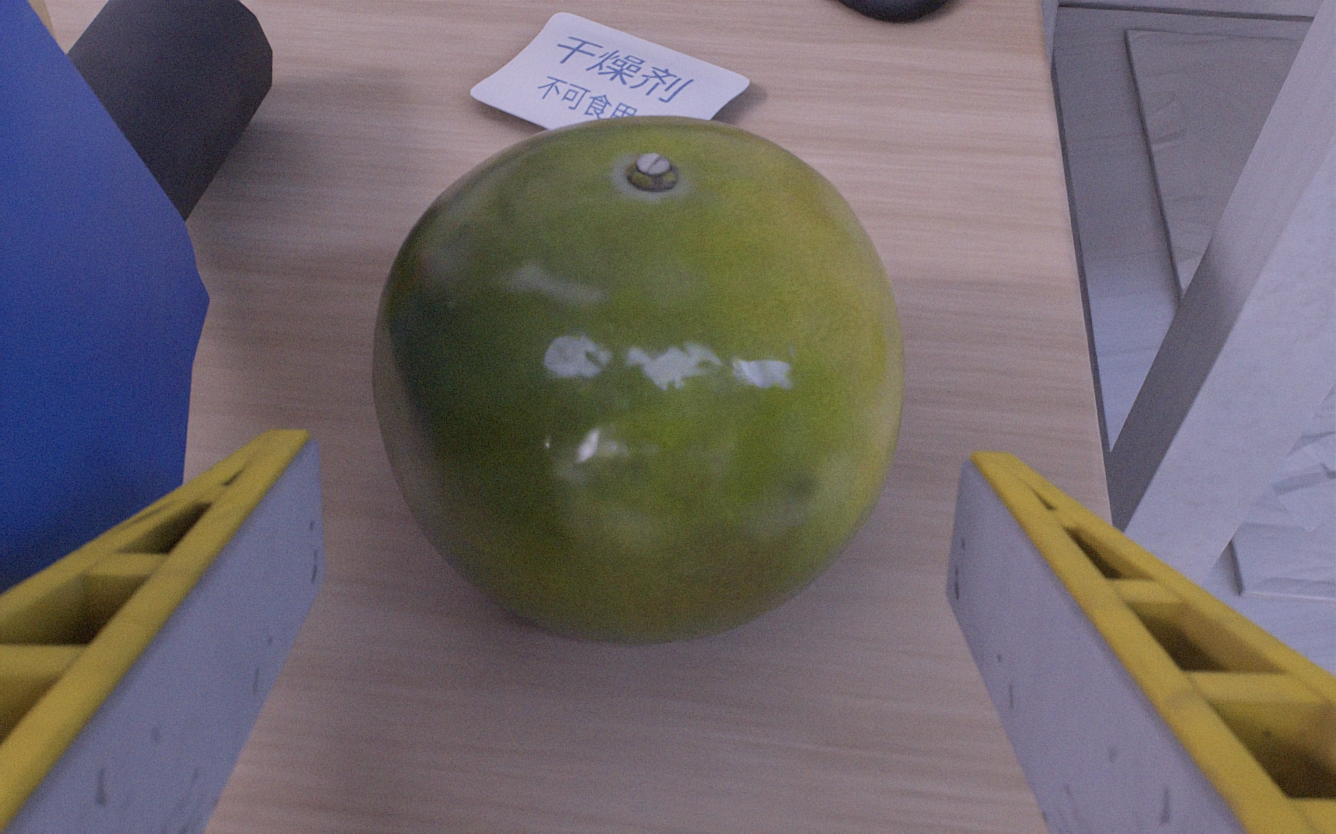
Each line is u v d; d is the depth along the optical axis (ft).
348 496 0.629
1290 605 1.418
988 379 0.678
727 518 0.449
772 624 0.581
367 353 0.691
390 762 0.538
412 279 0.482
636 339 0.434
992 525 0.357
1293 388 0.960
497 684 0.562
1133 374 1.644
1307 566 1.434
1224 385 0.966
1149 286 1.750
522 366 0.439
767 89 0.847
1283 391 0.964
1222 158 1.905
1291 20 2.243
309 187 0.782
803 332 0.451
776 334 0.446
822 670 0.566
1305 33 2.146
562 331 0.437
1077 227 1.832
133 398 0.464
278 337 0.699
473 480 0.456
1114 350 1.672
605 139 0.500
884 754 0.540
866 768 0.536
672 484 0.438
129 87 0.647
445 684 0.562
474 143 0.810
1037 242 0.749
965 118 0.826
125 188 0.465
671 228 0.457
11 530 0.371
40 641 0.271
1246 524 1.472
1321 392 0.960
